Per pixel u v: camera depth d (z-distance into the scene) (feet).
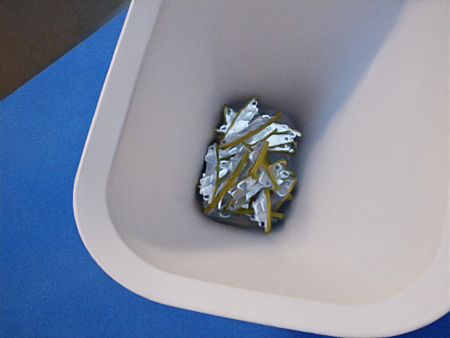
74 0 5.043
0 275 1.411
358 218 0.724
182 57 0.729
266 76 1.266
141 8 0.524
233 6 0.877
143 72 0.532
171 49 0.644
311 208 1.065
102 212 0.463
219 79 1.202
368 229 0.665
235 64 1.176
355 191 0.778
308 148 1.293
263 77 1.277
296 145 1.495
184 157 0.975
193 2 0.710
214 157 1.348
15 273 1.413
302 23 0.933
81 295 1.393
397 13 0.754
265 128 1.373
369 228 0.663
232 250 0.756
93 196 0.462
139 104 0.543
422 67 0.631
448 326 1.370
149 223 0.626
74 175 1.510
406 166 0.598
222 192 1.254
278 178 1.337
